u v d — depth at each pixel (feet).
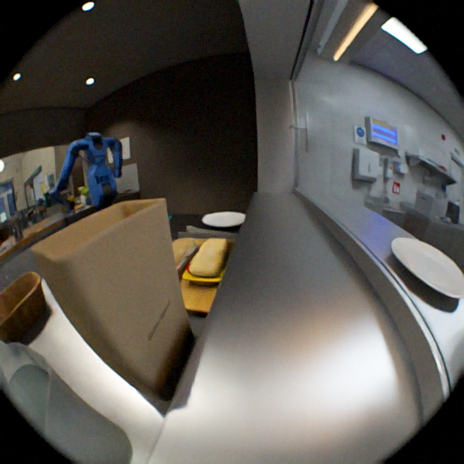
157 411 0.387
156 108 5.379
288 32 0.640
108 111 5.624
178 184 6.535
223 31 2.593
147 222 0.421
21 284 0.655
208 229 2.196
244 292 0.540
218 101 4.968
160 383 0.403
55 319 0.676
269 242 0.878
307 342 0.342
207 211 6.743
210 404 0.220
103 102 5.423
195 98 5.030
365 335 0.309
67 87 2.747
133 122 5.749
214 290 1.043
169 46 3.069
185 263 1.303
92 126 6.052
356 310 0.399
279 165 2.180
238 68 4.253
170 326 0.540
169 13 1.387
